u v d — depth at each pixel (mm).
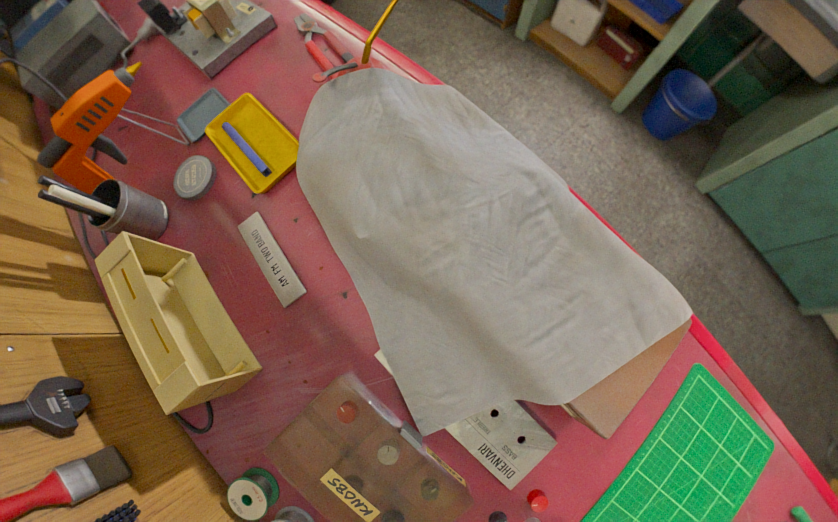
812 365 1111
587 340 268
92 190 319
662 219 1263
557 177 364
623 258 280
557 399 261
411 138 317
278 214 372
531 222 289
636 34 1415
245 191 379
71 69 376
